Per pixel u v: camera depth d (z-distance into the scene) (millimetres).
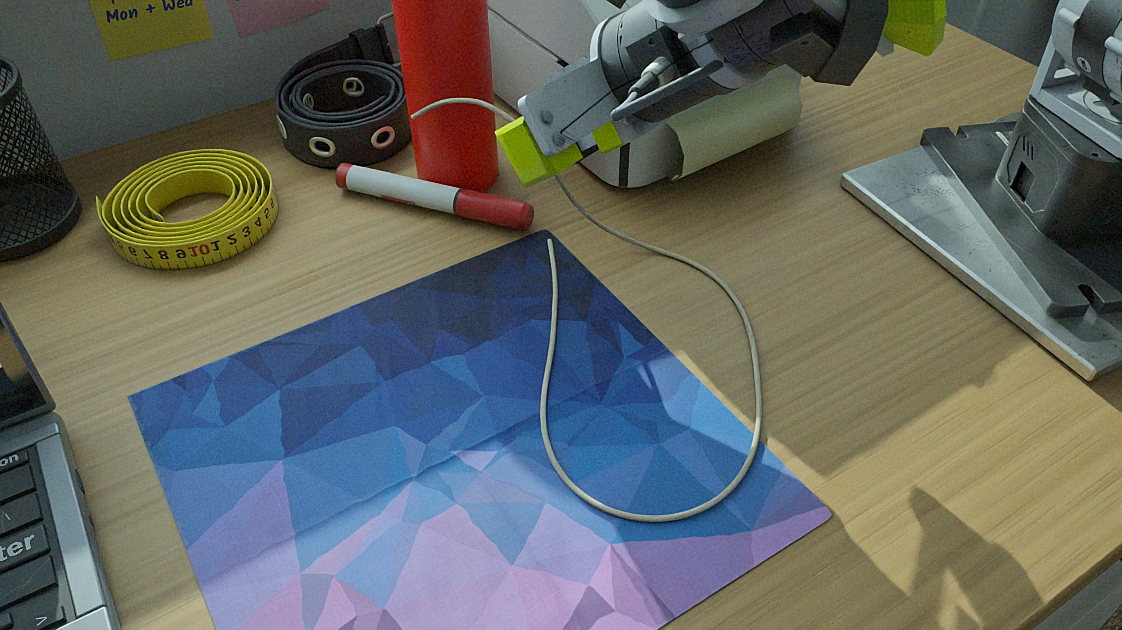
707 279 533
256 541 405
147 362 487
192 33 668
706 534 407
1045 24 1348
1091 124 497
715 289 527
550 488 426
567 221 574
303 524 412
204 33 673
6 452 424
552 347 488
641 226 570
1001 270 521
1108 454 439
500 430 451
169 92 686
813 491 425
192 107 703
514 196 593
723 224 571
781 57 358
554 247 554
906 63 719
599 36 420
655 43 382
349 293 526
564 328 503
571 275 535
